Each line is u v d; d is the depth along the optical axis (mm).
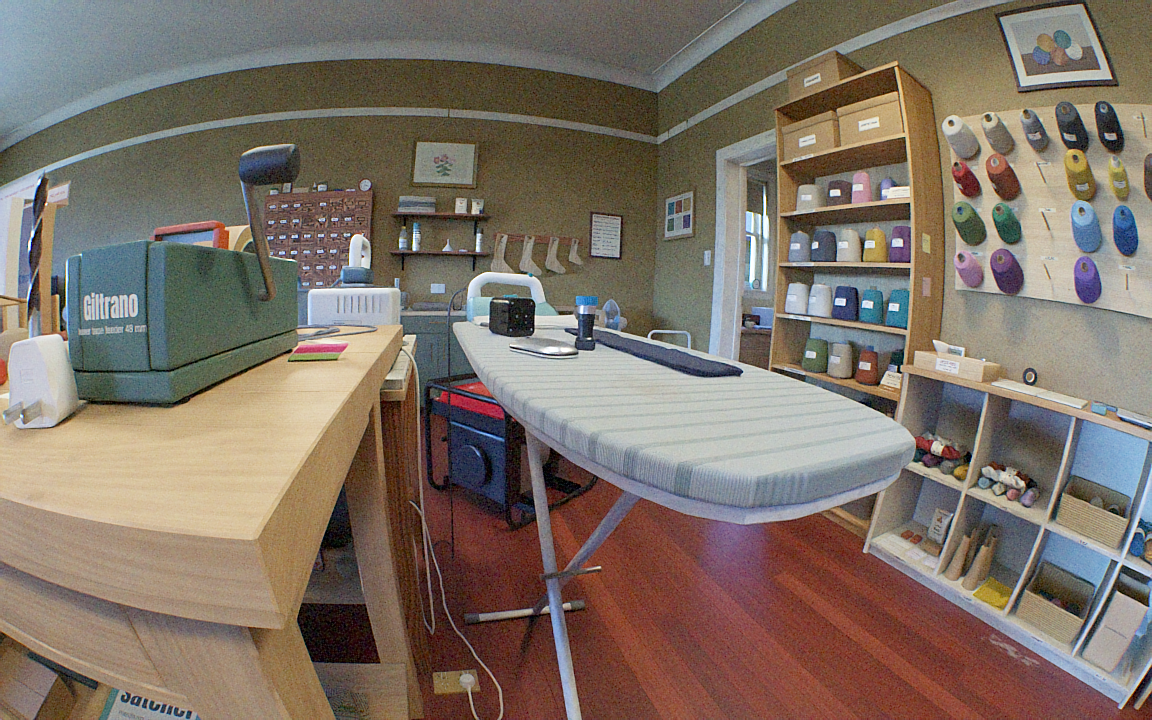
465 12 2637
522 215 3696
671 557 1580
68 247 2305
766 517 219
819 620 1129
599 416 305
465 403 1853
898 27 1314
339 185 3196
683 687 933
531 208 3707
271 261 330
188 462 127
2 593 76
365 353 412
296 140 2994
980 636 814
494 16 2722
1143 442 481
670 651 1077
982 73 982
